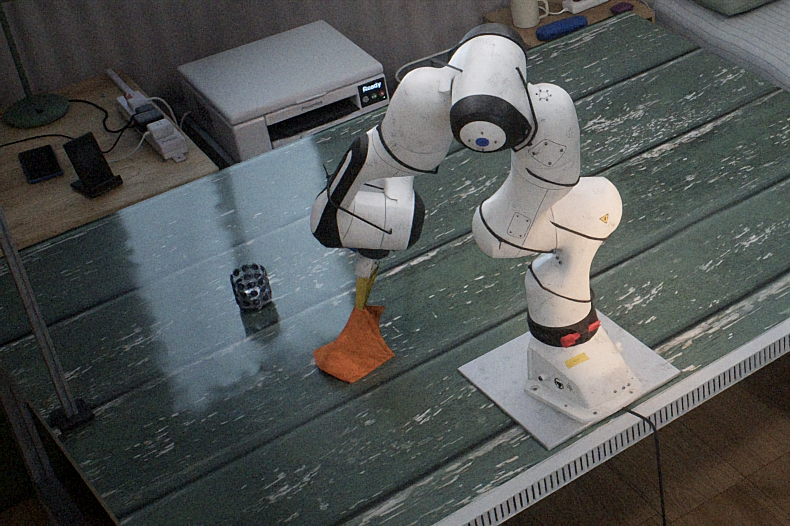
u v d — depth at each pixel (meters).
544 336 2.582
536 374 2.642
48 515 3.336
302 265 3.018
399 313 2.871
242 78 3.718
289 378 2.716
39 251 3.091
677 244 3.038
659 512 3.450
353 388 2.686
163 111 3.972
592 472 3.570
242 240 3.101
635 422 2.589
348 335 2.724
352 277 2.977
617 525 3.420
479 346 2.777
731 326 2.803
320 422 2.611
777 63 4.126
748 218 3.110
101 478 2.509
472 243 3.065
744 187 3.211
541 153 2.301
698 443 3.643
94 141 3.300
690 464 3.582
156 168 3.384
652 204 3.166
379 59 4.328
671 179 3.248
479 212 2.454
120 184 3.329
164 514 2.432
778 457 3.593
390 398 2.659
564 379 2.587
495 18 4.397
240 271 3.007
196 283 2.977
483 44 2.243
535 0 4.307
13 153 3.462
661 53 3.752
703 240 3.047
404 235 2.482
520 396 2.638
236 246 3.083
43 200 3.284
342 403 2.652
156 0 3.824
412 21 4.340
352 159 2.339
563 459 2.516
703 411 3.742
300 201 3.221
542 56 3.760
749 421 3.705
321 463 2.523
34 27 3.658
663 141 3.386
